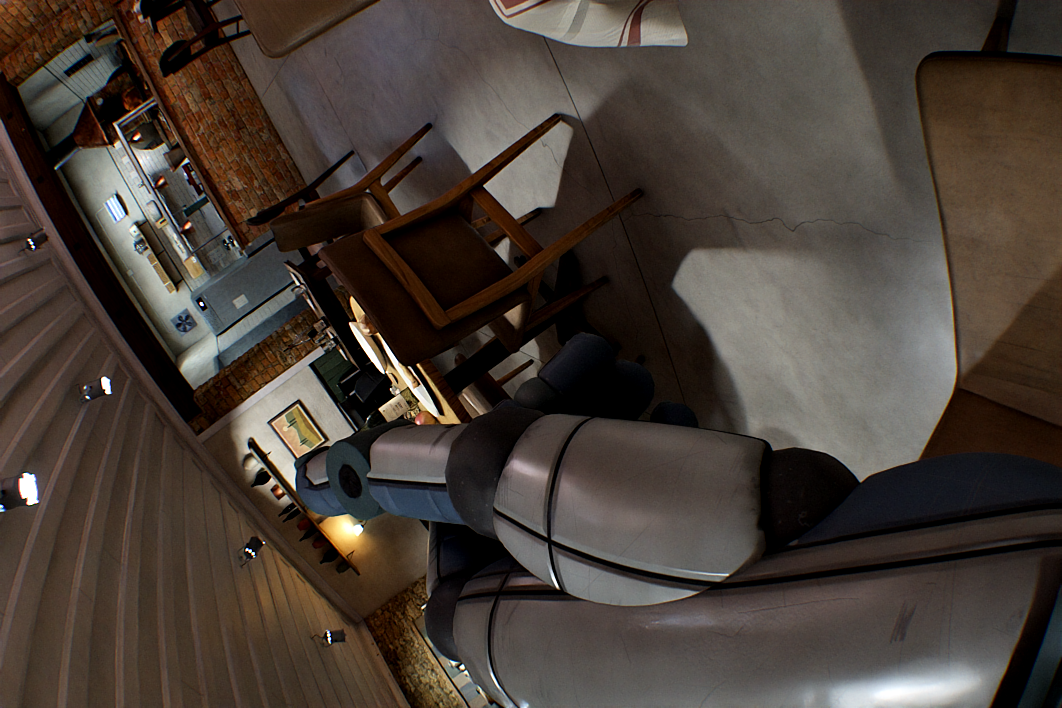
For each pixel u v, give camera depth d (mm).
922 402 1162
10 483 1830
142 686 2186
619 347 2365
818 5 805
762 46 980
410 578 7907
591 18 439
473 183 1675
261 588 5072
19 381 2757
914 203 907
